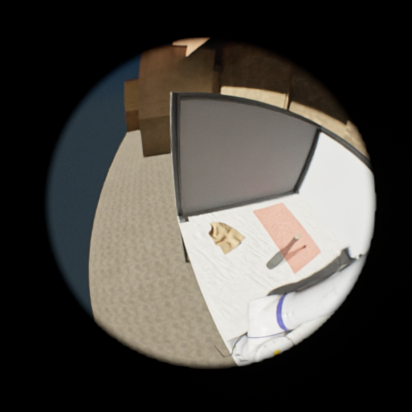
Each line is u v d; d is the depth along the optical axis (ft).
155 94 7.912
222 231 3.145
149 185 8.444
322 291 0.820
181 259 5.268
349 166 2.405
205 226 3.293
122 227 5.981
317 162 3.534
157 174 9.388
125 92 13.158
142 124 9.208
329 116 3.159
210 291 2.216
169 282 4.515
